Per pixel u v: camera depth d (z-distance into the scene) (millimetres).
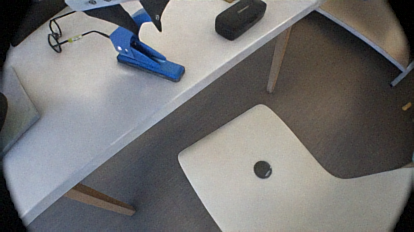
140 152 1093
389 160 1101
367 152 1126
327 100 1300
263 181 605
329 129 1195
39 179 298
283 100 1287
